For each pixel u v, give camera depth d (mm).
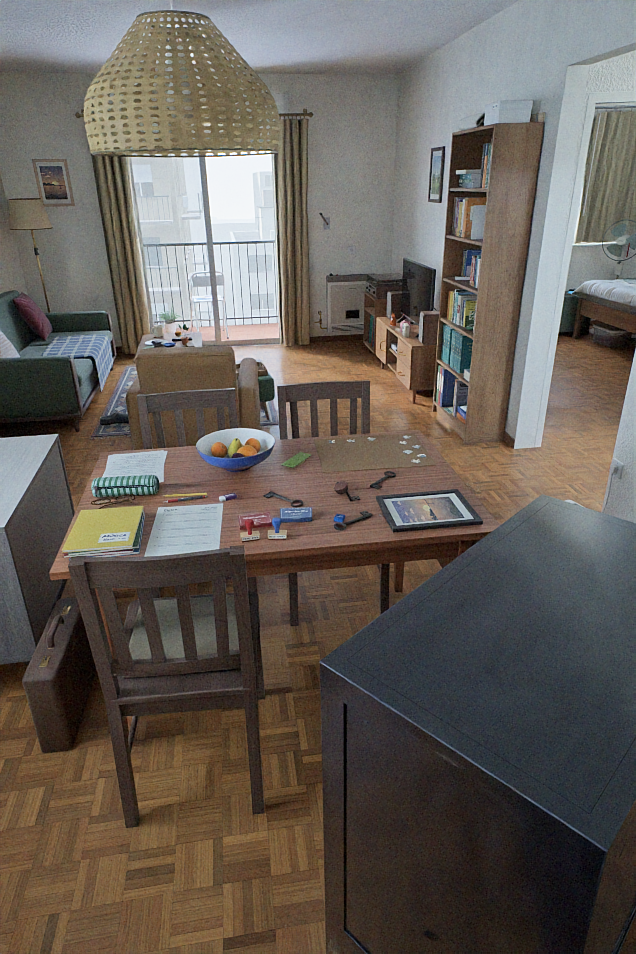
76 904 1659
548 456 4184
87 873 1729
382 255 6989
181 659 1641
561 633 1197
